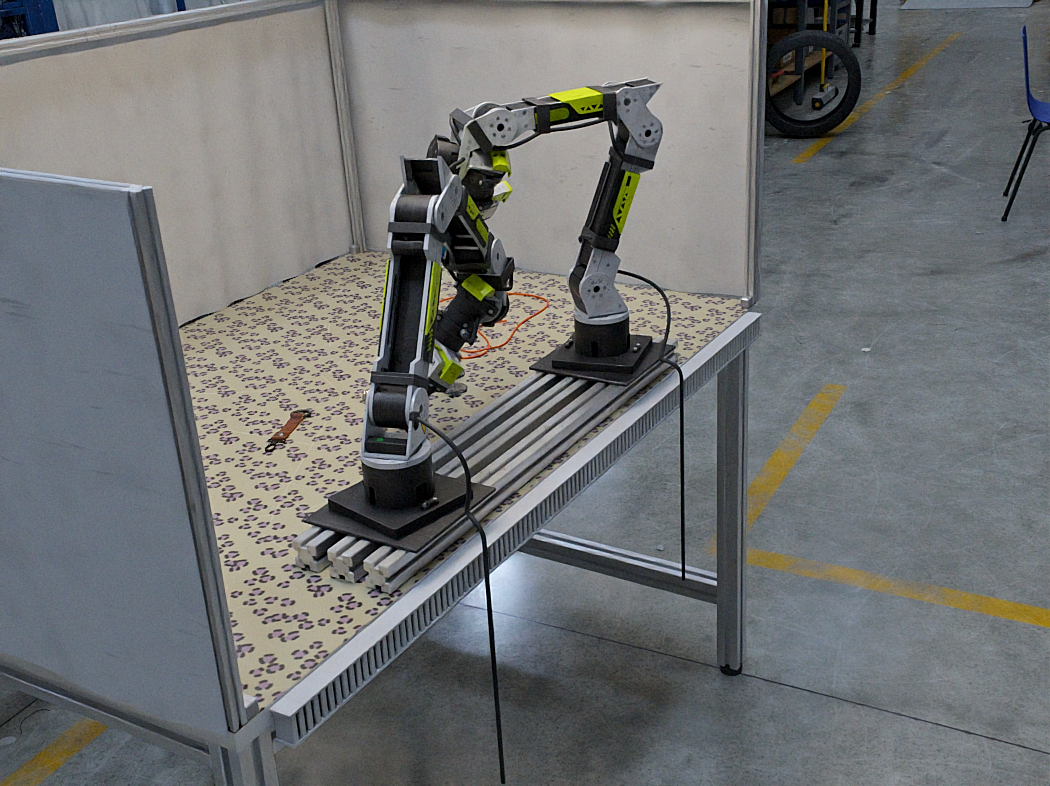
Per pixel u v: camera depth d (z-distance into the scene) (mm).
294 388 2215
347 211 2934
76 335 1213
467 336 1891
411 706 2771
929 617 2975
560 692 2784
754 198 2388
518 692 2793
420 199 1672
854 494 3535
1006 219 5813
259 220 2694
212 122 2541
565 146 2594
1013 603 3013
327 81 2811
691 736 2628
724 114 2392
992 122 7676
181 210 2513
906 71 9401
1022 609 2989
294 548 1643
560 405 2005
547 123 1924
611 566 2882
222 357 2375
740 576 2707
